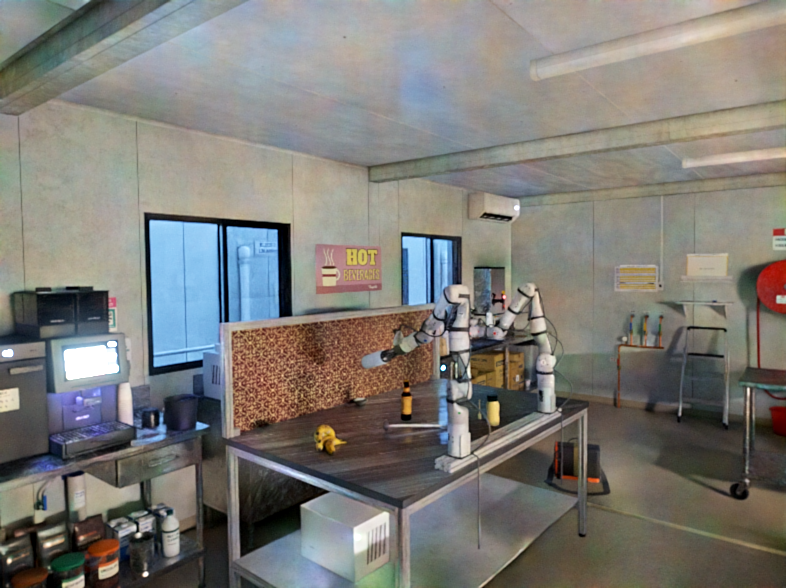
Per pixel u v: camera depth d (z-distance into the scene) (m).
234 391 2.855
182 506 3.569
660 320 6.290
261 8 1.941
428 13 1.994
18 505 2.816
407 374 3.975
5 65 2.435
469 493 3.617
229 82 2.707
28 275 2.837
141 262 3.319
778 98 3.063
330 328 3.375
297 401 3.184
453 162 4.454
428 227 5.834
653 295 6.379
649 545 3.362
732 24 1.981
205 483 3.599
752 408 4.404
